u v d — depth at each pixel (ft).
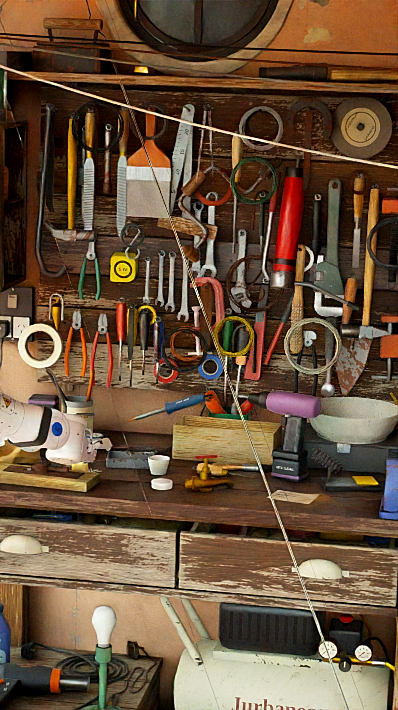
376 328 12.614
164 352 12.898
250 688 12.479
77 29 12.710
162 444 13.100
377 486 11.901
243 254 12.854
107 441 11.476
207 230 12.783
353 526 11.243
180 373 13.239
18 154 13.201
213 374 13.057
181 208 12.755
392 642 13.485
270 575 11.538
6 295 13.402
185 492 11.718
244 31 12.867
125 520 13.206
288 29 12.673
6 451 12.659
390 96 12.639
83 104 12.712
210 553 11.583
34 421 10.684
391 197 12.680
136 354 13.272
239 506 11.405
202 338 12.877
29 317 13.410
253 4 12.837
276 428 12.775
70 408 13.073
